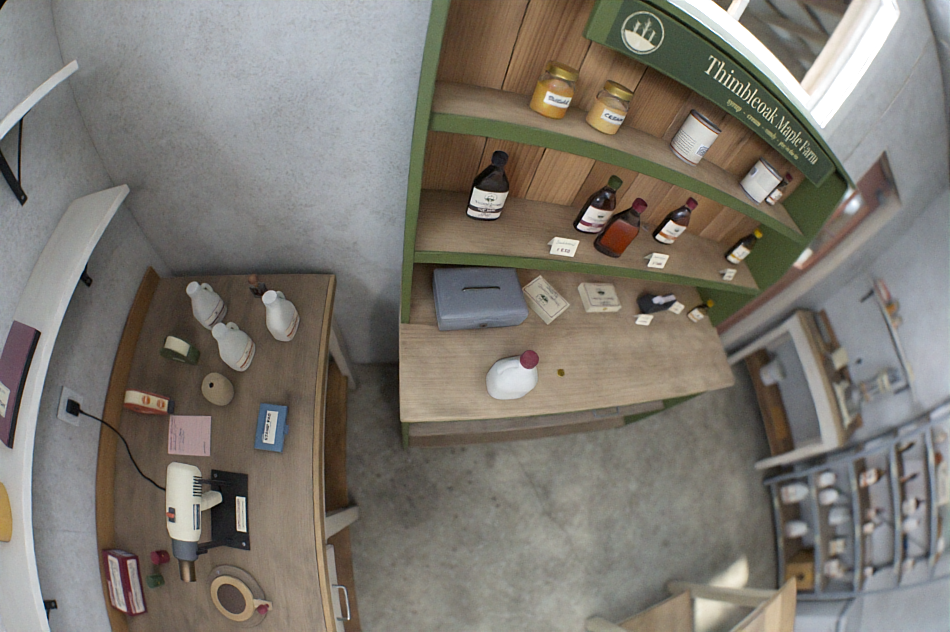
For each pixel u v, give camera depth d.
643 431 1.865
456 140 0.628
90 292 0.421
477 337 0.905
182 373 0.639
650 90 0.515
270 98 0.460
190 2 0.207
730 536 1.577
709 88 0.367
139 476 0.467
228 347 0.618
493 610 1.199
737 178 0.699
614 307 1.043
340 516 0.925
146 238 0.650
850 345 1.434
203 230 0.711
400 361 0.822
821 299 1.681
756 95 0.353
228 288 0.791
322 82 0.465
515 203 0.780
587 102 0.555
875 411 1.122
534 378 0.753
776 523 1.581
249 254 0.847
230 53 0.341
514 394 0.790
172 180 0.533
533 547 1.407
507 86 0.521
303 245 0.864
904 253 0.873
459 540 1.363
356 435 1.507
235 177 0.600
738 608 1.267
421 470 1.499
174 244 0.718
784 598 0.617
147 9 0.160
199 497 0.390
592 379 0.922
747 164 0.666
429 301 0.926
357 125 0.571
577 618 1.222
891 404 0.978
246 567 0.474
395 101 0.538
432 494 1.452
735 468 1.863
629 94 0.445
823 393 1.384
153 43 0.231
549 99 0.461
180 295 0.734
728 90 0.361
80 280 0.378
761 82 0.331
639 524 1.555
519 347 0.919
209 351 0.692
